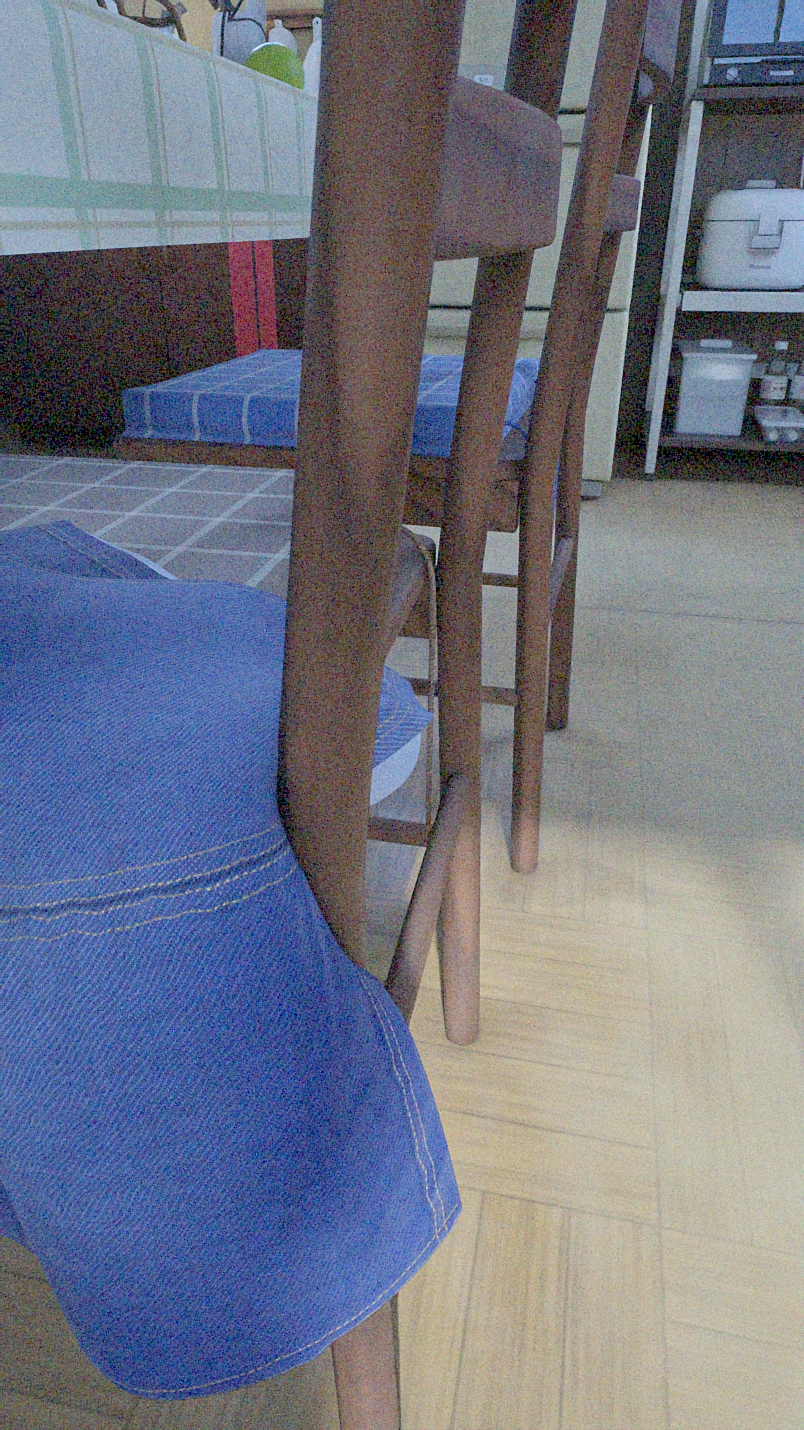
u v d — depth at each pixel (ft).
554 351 2.503
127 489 1.847
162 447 2.867
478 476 1.865
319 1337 1.027
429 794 2.132
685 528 7.061
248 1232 0.962
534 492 2.690
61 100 1.461
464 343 7.277
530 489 2.693
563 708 4.218
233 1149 0.929
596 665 4.891
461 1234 2.150
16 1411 1.833
